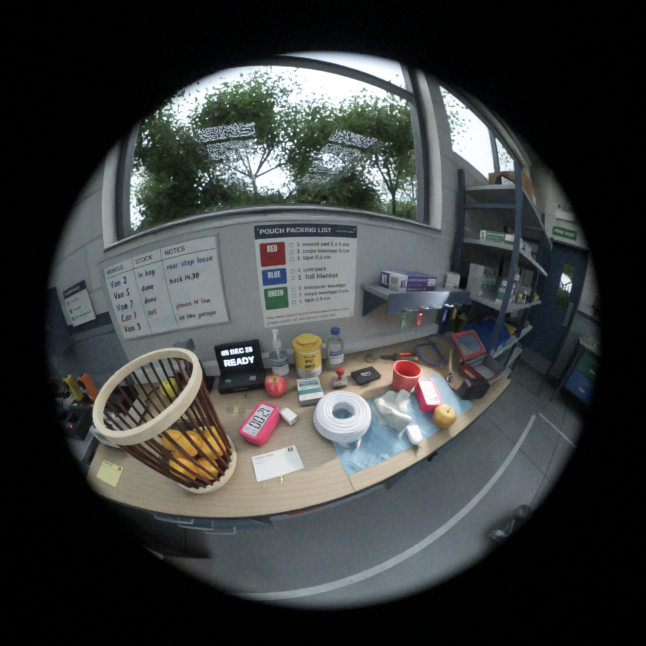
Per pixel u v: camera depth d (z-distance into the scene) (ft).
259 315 2.222
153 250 1.389
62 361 1.098
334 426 1.417
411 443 1.355
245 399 1.905
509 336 3.052
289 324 2.394
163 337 1.874
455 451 3.266
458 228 2.552
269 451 1.343
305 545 1.777
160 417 0.547
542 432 2.501
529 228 2.310
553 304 4.057
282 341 2.486
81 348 1.334
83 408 0.922
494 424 3.602
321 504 0.941
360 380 2.147
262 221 1.732
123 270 1.295
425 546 1.428
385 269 2.485
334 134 8.873
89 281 1.136
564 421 2.224
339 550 1.678
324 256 2.133
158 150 5.865
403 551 1.462
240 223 1.659
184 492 0.819
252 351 2.201
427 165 2.219
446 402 1.741
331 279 2.297
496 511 1.430
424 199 2.554
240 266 1.887
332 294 2.395
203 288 1.817
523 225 2.362
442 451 2.387
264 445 1.394
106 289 1.247
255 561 1.338
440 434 1.383
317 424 1.493
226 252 1.762
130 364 0.836
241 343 2.144
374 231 2.176
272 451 1.345
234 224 1.651
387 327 2.985
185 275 1.673
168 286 1.640
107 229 1.076
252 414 1.556
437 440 1.330
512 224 2.753
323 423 1.456
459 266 2.846
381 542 1.735
